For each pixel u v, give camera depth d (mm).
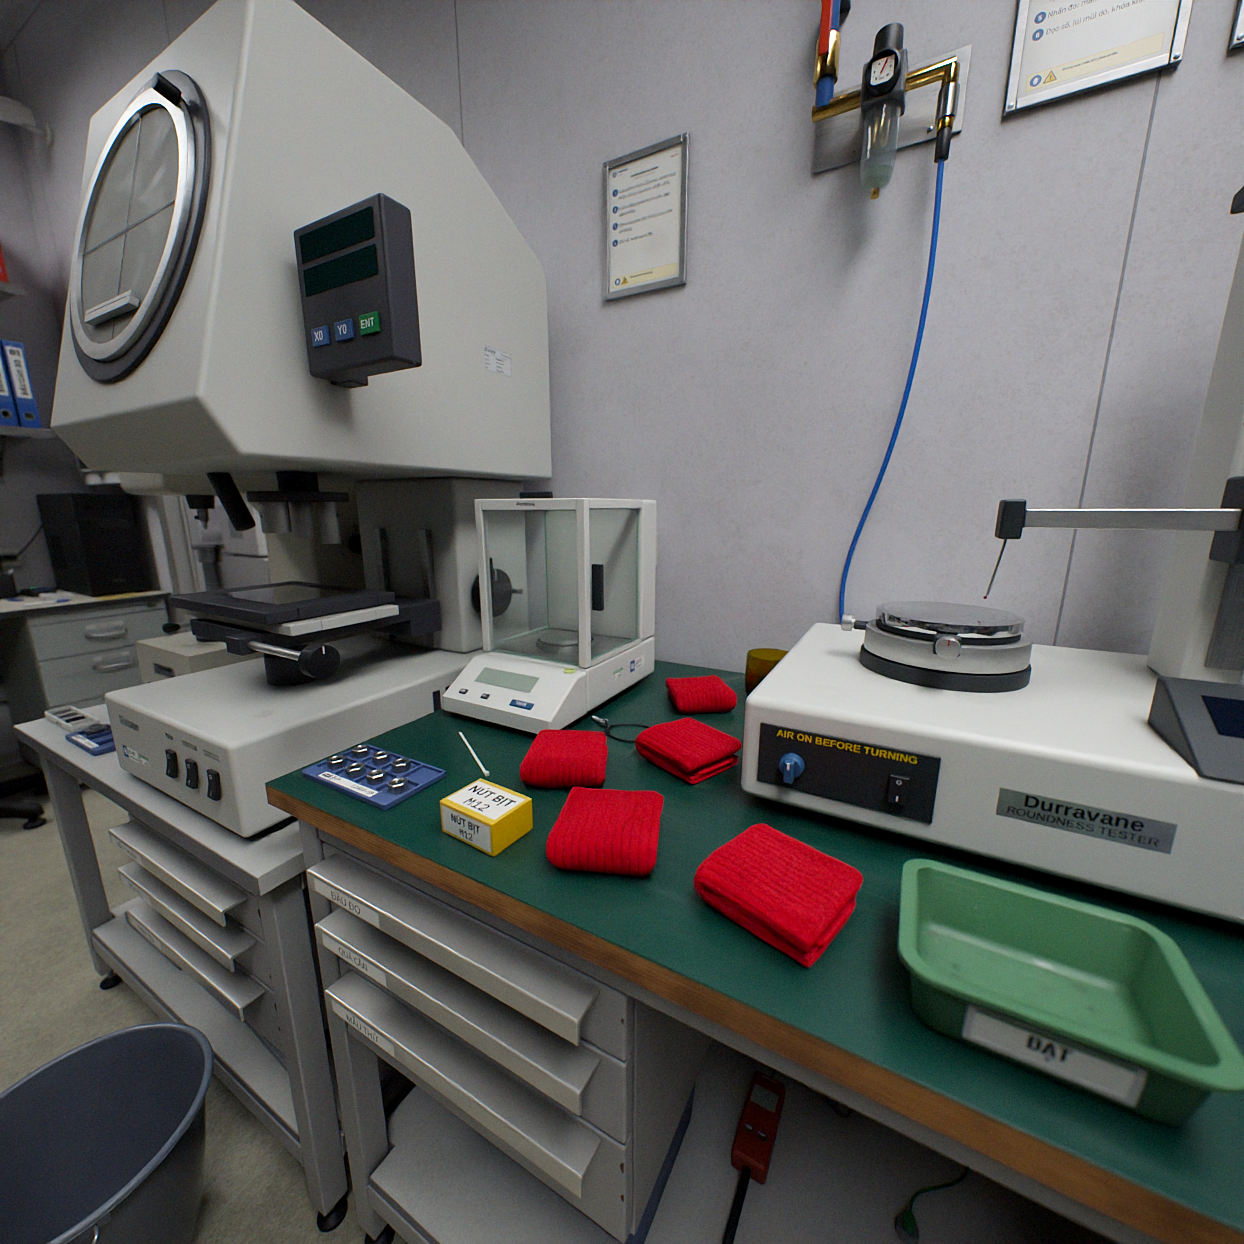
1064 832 432
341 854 615
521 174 1086
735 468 985
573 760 605
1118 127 668
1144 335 692
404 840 520
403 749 716
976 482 809
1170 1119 274
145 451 705
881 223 807
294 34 613
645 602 941
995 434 787
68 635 2000
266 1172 891
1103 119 673
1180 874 401
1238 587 519
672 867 480
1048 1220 702
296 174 631
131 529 2188
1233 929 409
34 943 1360
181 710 775
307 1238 810
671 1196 727
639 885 458
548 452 1105
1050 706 517
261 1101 849
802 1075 361
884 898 442
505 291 949
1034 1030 294
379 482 1094
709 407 987
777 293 895
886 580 896
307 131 636
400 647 1123
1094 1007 341
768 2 824
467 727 787
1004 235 740
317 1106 772
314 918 675
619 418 1082
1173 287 671
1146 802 403
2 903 1498
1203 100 631
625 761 681
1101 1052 279
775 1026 341
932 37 738
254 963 755
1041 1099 292
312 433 679
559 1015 426
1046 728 465
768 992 356
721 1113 826
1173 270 668
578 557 760
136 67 1670
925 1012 327
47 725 1093
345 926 607
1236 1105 289
